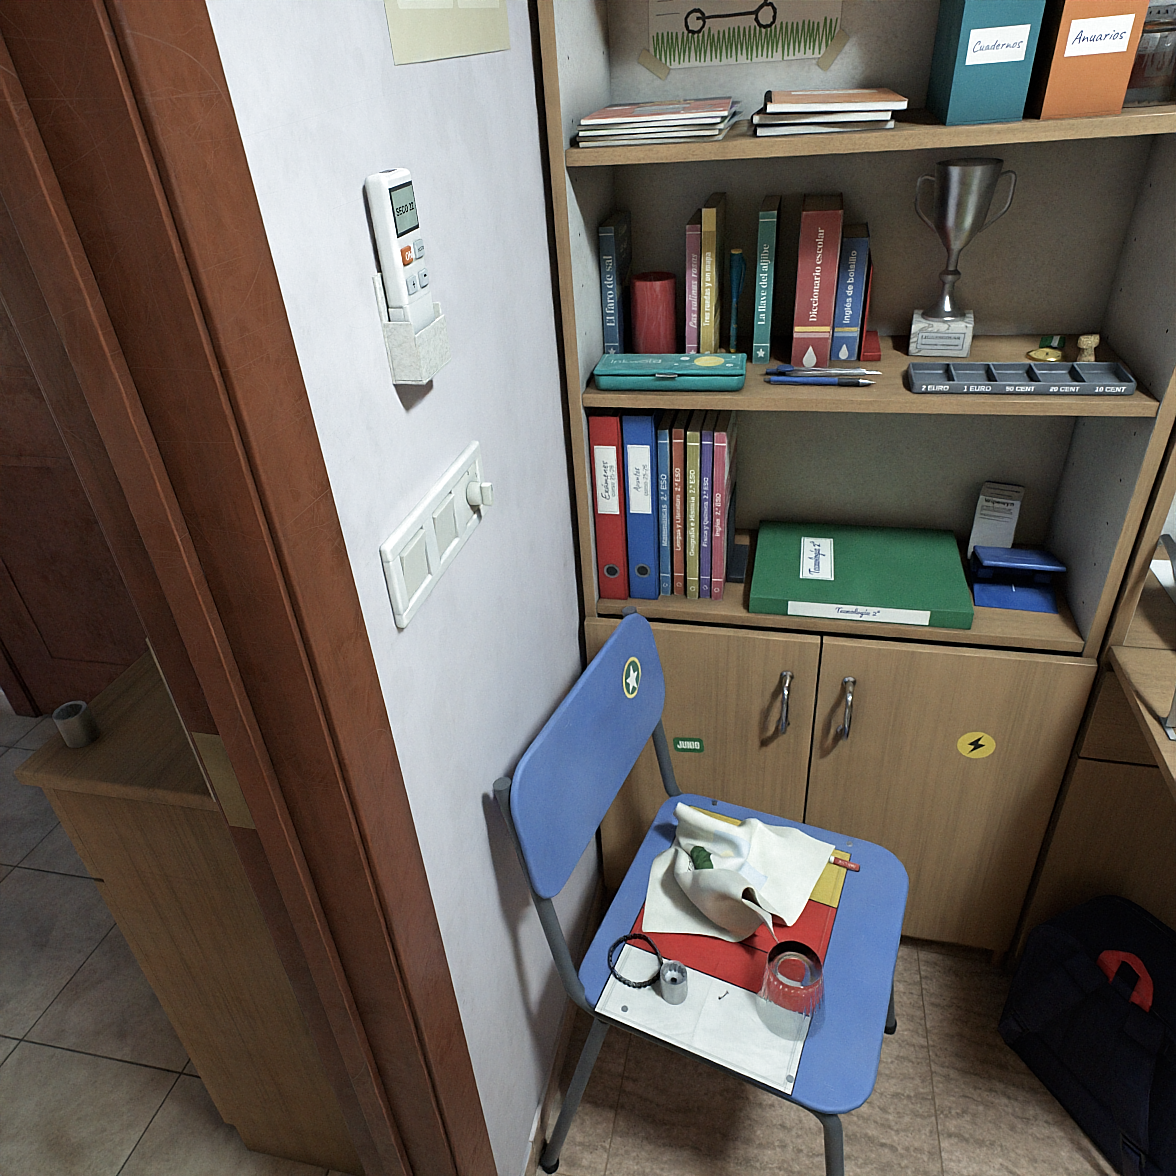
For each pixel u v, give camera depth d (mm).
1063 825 1337
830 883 1223
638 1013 1079
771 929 1097
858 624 1268
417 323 686
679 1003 1084
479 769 972
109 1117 1467
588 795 1091
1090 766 1267
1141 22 859
